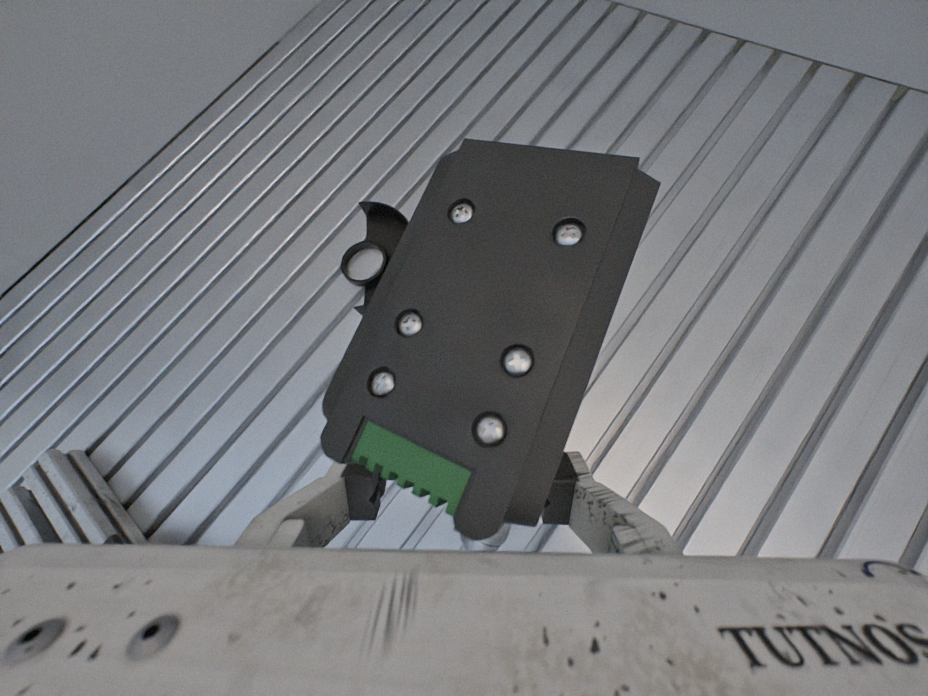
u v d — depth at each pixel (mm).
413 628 55
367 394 85
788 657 52
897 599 61
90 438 350
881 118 341
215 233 407
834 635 55
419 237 94
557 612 57
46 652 51
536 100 396
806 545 242
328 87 454
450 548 273
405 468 78
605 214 81
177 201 432
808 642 54
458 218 93
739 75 366
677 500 261
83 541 290
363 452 82
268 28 482
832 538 248
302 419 323
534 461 71
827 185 316
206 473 334
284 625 55
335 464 106
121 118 421
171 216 426
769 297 300
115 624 55
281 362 344
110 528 295
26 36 340
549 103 392
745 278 302
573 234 83
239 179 428
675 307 304
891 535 237
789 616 58
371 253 367
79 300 407
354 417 84
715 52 379
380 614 57
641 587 62
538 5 442
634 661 51
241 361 351
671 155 349
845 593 61
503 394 76
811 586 62
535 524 72
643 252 323
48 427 361
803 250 303
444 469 76
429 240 93
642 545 79
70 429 361
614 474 272
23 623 55
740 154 338
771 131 355
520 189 89
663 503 261
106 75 392
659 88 386
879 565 67
